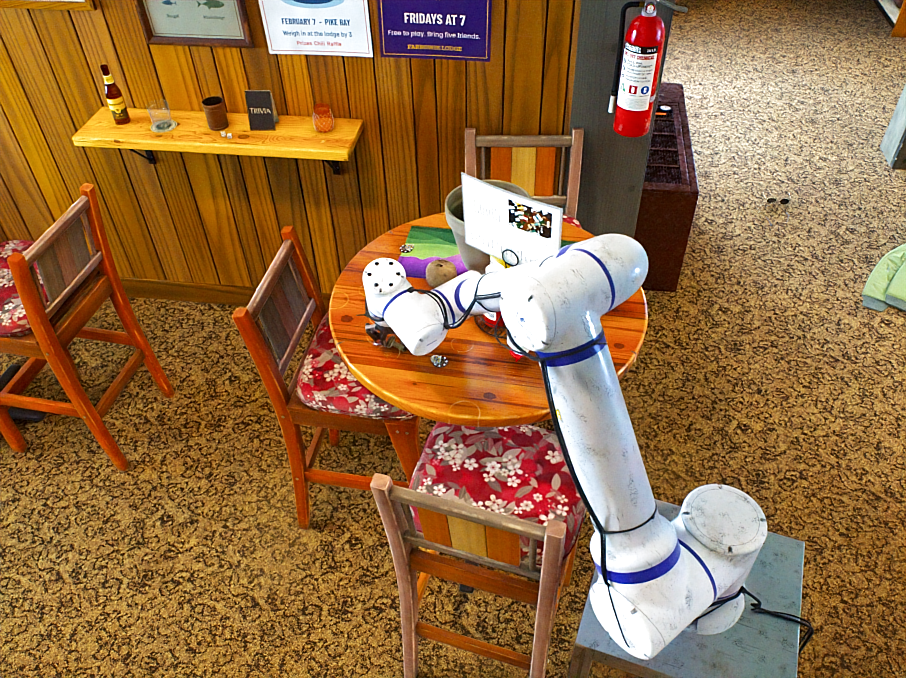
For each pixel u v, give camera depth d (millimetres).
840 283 3797
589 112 2825
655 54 2513
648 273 3727
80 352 3589
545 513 1964
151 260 3687
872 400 3243
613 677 2438
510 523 1645
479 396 1917
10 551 2829
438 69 2800
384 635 2558
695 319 3637
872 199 4314
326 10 2708
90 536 2866
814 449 3065
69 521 2916
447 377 1967
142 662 2515
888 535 2777
